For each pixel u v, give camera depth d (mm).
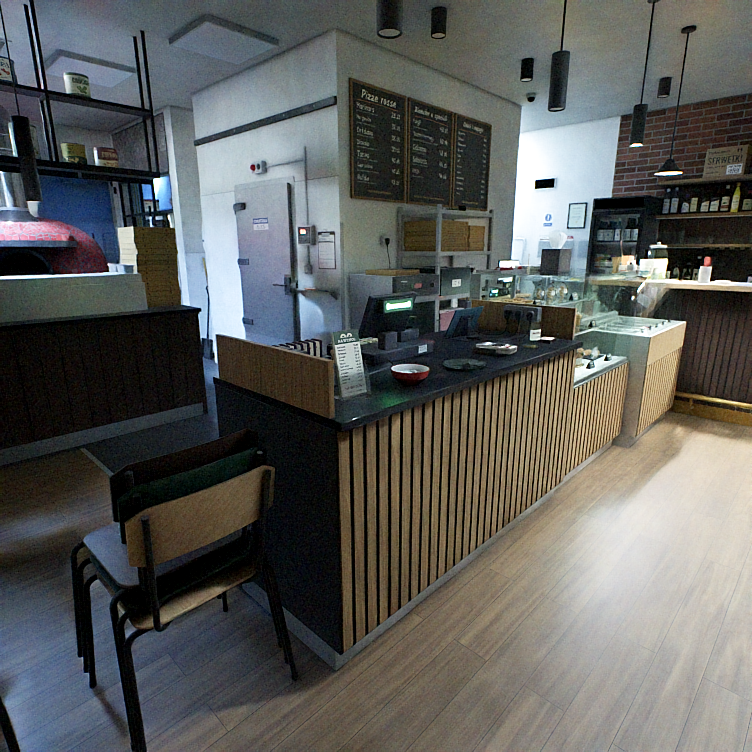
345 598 1543
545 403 2396
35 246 5080
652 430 3819
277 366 1526
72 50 4101
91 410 3534
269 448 1656
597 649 1739
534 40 3904
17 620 1874
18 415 3219
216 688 1585
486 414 1986
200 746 1401
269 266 4794
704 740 1418
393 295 2000
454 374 1877
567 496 2807
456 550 2009
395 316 2083
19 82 4897
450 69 4540
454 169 4990
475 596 2003
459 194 5141
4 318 3179
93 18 3528
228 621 1869
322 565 1563
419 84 4439
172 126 5734
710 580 2099
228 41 3811
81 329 3394
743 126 5328
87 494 2830
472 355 2207
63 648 1743
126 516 1137
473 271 5522
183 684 1600
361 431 1457
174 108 5714
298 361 1443
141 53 4165
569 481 2987
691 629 1830
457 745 1404
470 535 2078
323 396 1390
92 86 5019
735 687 1589
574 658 1701
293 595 1733
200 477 1231
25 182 3224
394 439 1579
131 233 3806
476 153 5227
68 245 5408
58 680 1615
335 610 1560
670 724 1465
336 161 3949
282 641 1608
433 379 1806
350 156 4002
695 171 5702
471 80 4840
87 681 1611
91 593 2020
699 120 5586
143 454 3377
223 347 1746
